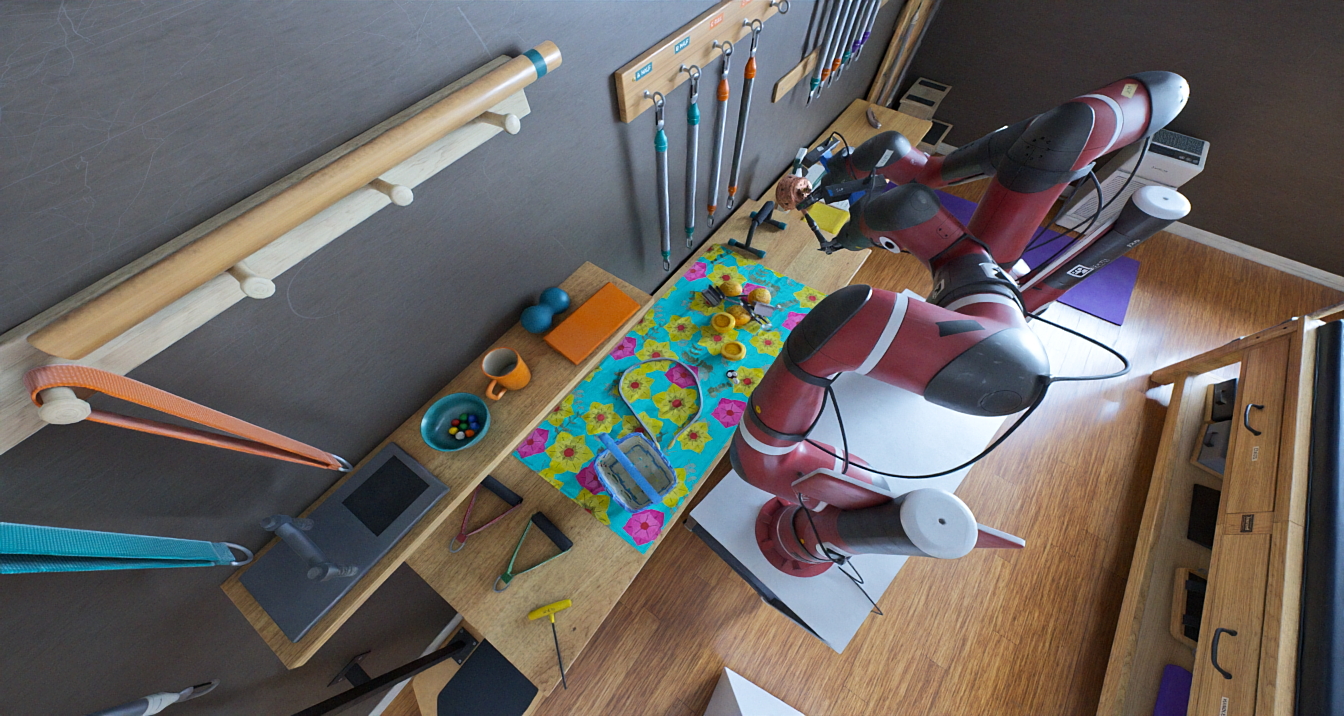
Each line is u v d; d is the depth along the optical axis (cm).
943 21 243.0
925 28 208.2
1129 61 214.3
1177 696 137.0
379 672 133.3
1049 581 169.2
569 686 155.4
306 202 41.1
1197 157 209.0
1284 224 228.5
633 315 87.6
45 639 49.0
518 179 66.4
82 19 28.7
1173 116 59.2
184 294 37.9
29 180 30.6
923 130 185.2
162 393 41.9
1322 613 110.9
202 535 57.5
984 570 171.5
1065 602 165.7
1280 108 198.9
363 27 40.8
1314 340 155.4
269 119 39.1
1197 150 211.4
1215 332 223.9
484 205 64.0
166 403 41.3
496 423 76.5
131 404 42.9
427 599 131.0
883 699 152.1
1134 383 210.4
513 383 76.3
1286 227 228.9
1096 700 151.0
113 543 44.5
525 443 111.1
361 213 48.7
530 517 102.2
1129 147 227.8
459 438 73.5
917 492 46.8
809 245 143.2
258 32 35.5
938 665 156.6
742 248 141.2
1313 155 204.2
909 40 207.3
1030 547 175.3
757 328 127.3
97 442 42.4
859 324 41.2
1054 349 220.5
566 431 112.5
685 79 83.5
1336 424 134.3
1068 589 167.8
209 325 44.4
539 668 87.7
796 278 136.4
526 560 97.6
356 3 39.4
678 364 121.8
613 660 159.0
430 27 45.2
